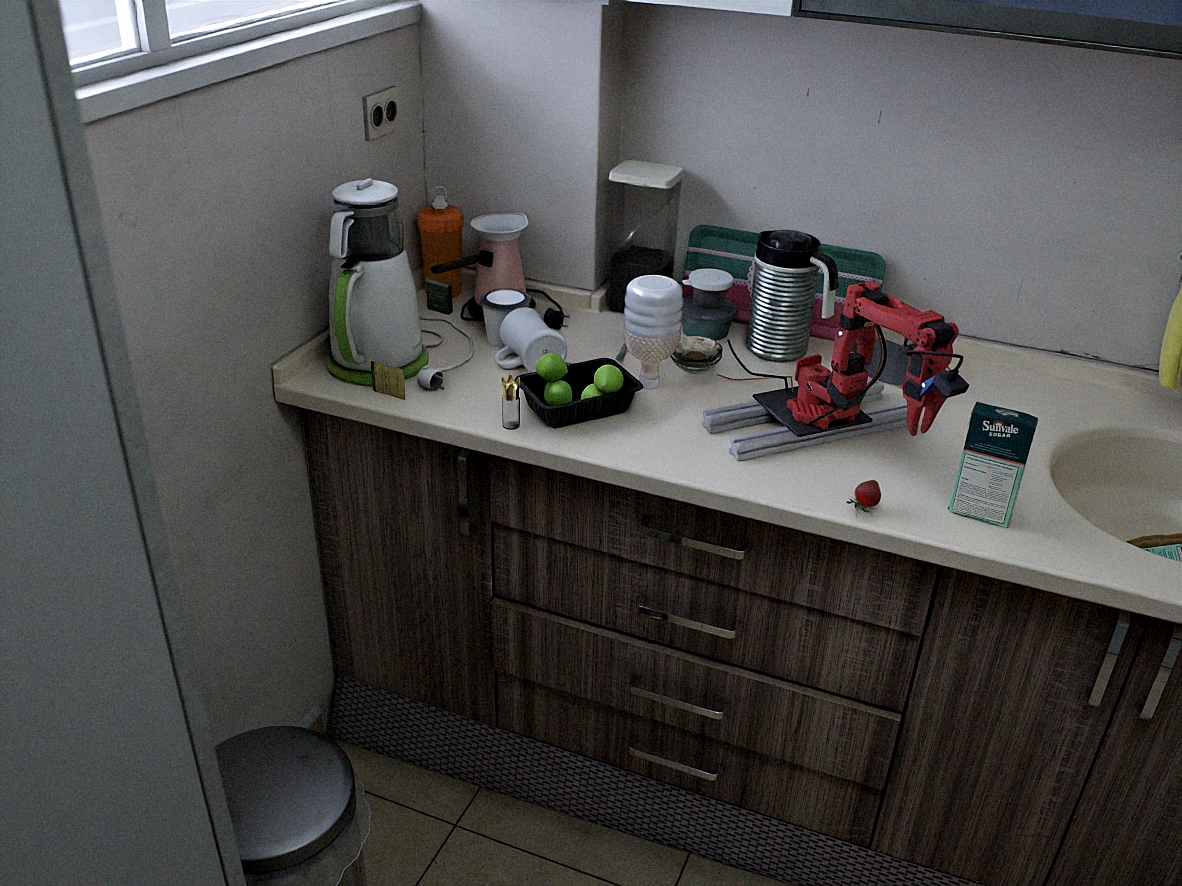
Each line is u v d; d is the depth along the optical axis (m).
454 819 2.200
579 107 2.064
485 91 2.123
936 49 1.880
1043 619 1.623
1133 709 1.635
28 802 0.962
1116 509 1.916
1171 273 1.900
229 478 1.879
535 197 2.192
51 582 0.934
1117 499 1.919
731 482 1.692
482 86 2.121
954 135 1.937
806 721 1.879
